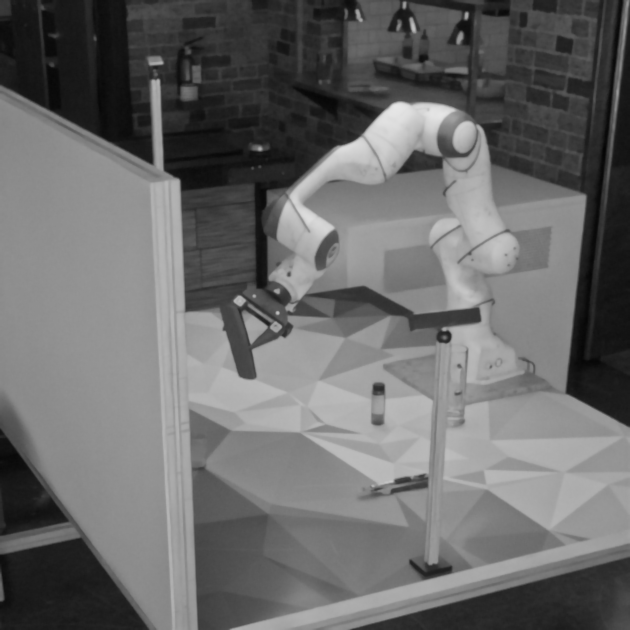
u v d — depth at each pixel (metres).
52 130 2.264
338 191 4.759
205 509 2.700
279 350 3.554
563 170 5.506
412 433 3.034
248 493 2.764
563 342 4.898
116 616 3.912
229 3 7.631
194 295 5.004
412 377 3.312
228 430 3.068
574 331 5.690
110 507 2.431
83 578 4.121
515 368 3.331
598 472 2.828
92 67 7.773
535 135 5.633
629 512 2.655
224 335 3.673
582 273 5.571
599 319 5.672
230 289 5.056
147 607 2.344
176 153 4.682
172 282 1.962
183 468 2.100
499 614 3.885
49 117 2.372
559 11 5.319
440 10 7.865
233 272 5.030
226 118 7.926
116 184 2.010
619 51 5.133
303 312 3.844
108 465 2.384
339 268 4.413
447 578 2.442
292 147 7.817
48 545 4.322
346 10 6.805
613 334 5.754
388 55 7.854
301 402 3.216
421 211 4.475
